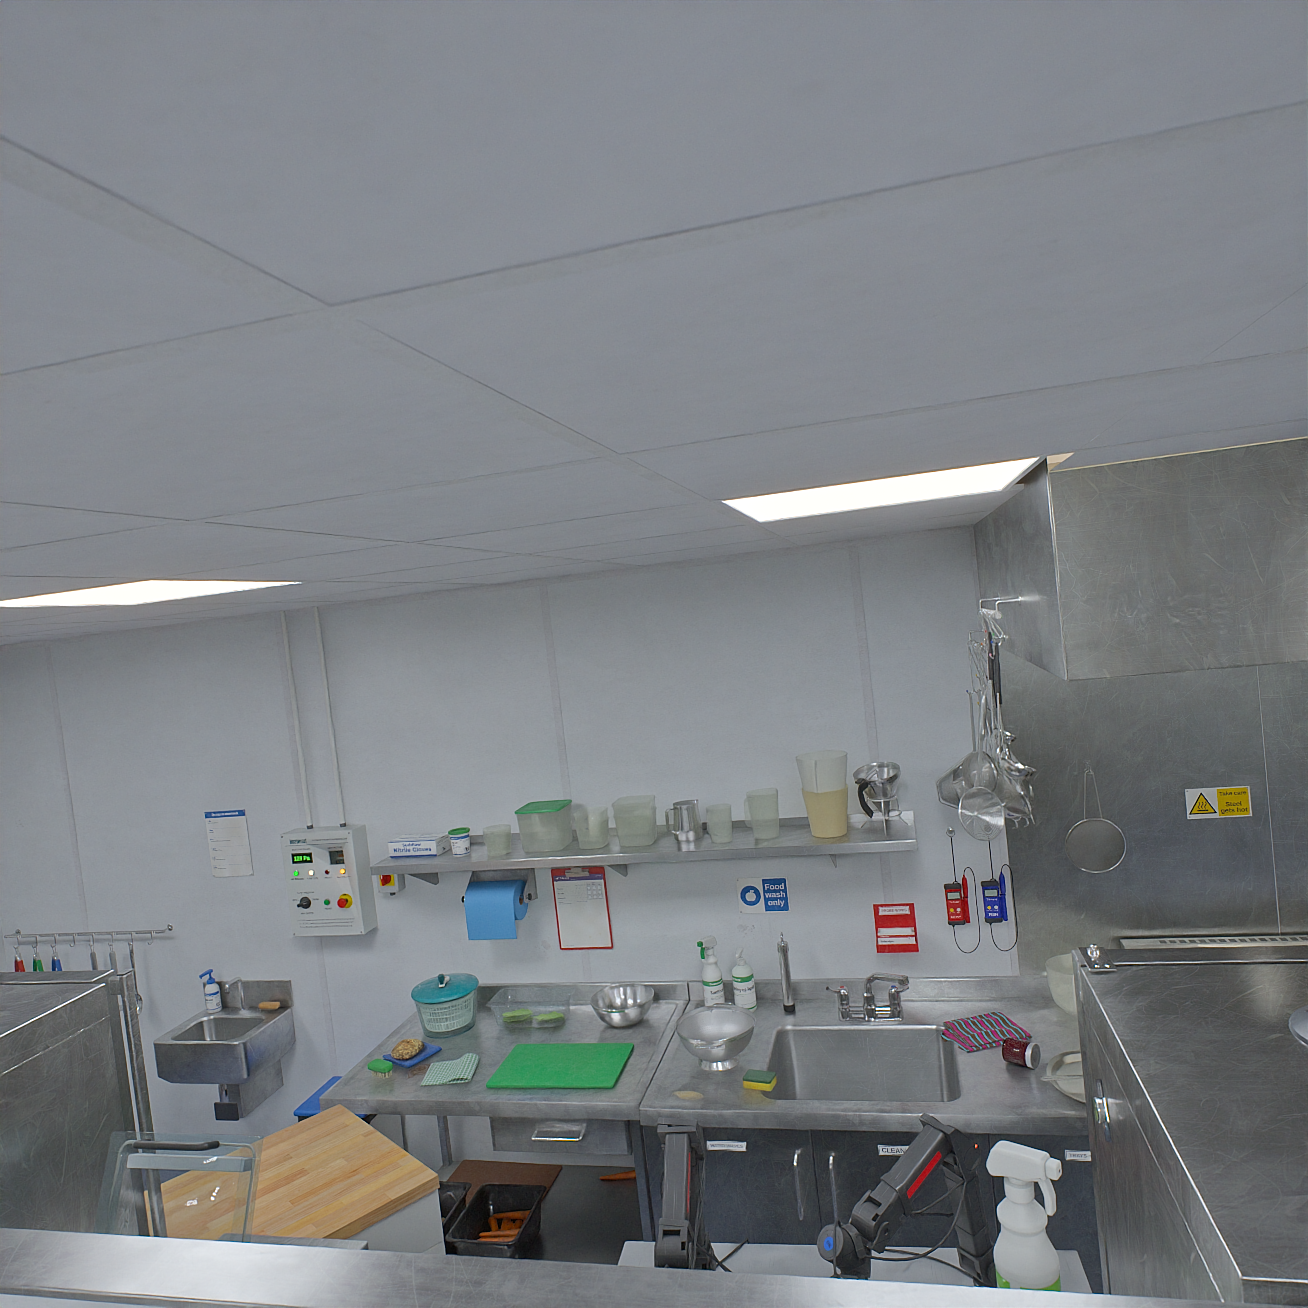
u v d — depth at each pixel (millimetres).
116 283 472
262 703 4108
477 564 2615
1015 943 3416
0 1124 1696
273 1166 2780
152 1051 4364
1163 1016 1302
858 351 767
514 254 492
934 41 341
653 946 3761
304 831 4008
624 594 3695
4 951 4525
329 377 674
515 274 515
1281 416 1425
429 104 345
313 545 1714
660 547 2738
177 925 4286
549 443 1005
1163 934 3314
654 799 3720
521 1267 950
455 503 1379
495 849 3739
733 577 3590
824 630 3523
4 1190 1691
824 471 1475
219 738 4170
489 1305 901
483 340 628
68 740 4362
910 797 3489
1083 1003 1511
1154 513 1804
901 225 510
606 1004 3669
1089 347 842
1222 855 3254
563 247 489
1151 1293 1202
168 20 285
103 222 405
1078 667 1853
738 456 1234
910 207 487
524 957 3895
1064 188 485
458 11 296
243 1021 4123
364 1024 4092
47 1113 1787
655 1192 2947
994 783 2845
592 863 3468
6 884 4500
